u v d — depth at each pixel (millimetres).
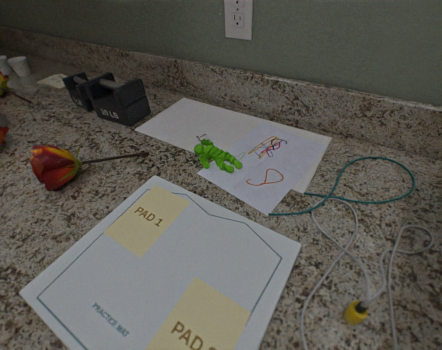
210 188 449
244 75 593
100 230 382
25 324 296
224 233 368
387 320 282
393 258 336
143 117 644
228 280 316
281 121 607
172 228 379
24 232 396
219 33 585
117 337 275
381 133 504
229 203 421
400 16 397
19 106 734
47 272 335
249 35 544
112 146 561
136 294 309
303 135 558
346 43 459
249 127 593
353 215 391
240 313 287
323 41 478
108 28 779
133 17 697
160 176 479
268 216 397
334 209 402
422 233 362
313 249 351
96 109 637
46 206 435
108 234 376
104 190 458
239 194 434
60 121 656
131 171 494
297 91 546
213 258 340
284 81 548
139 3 656
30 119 672
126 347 268
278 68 560
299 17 475
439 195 413
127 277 325
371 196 418
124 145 561
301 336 275
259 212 404
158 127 611
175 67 698
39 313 297
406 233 364
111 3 709
